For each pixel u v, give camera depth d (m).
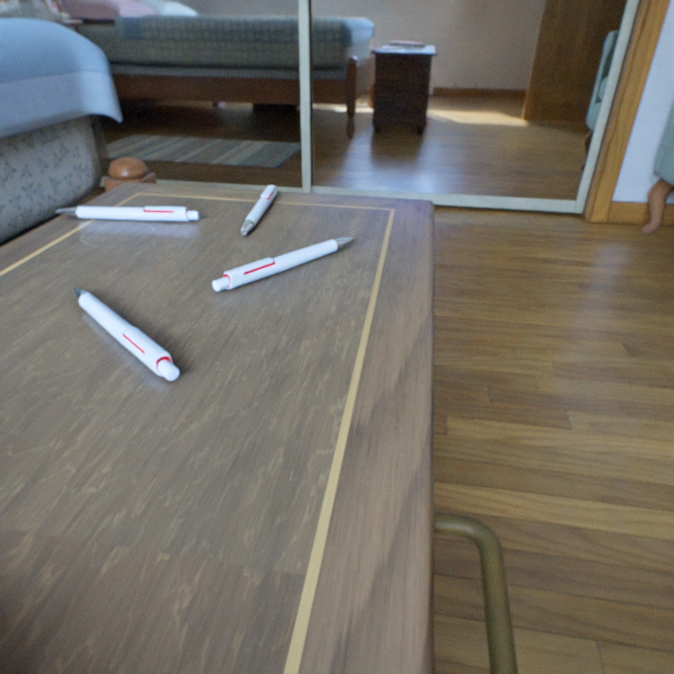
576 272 1.582
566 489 0.847
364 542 0.196
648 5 1.623
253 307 0.354
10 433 0.245
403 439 0.244
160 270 0.404
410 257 0.432
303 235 0.473
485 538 0.233
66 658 0.160
